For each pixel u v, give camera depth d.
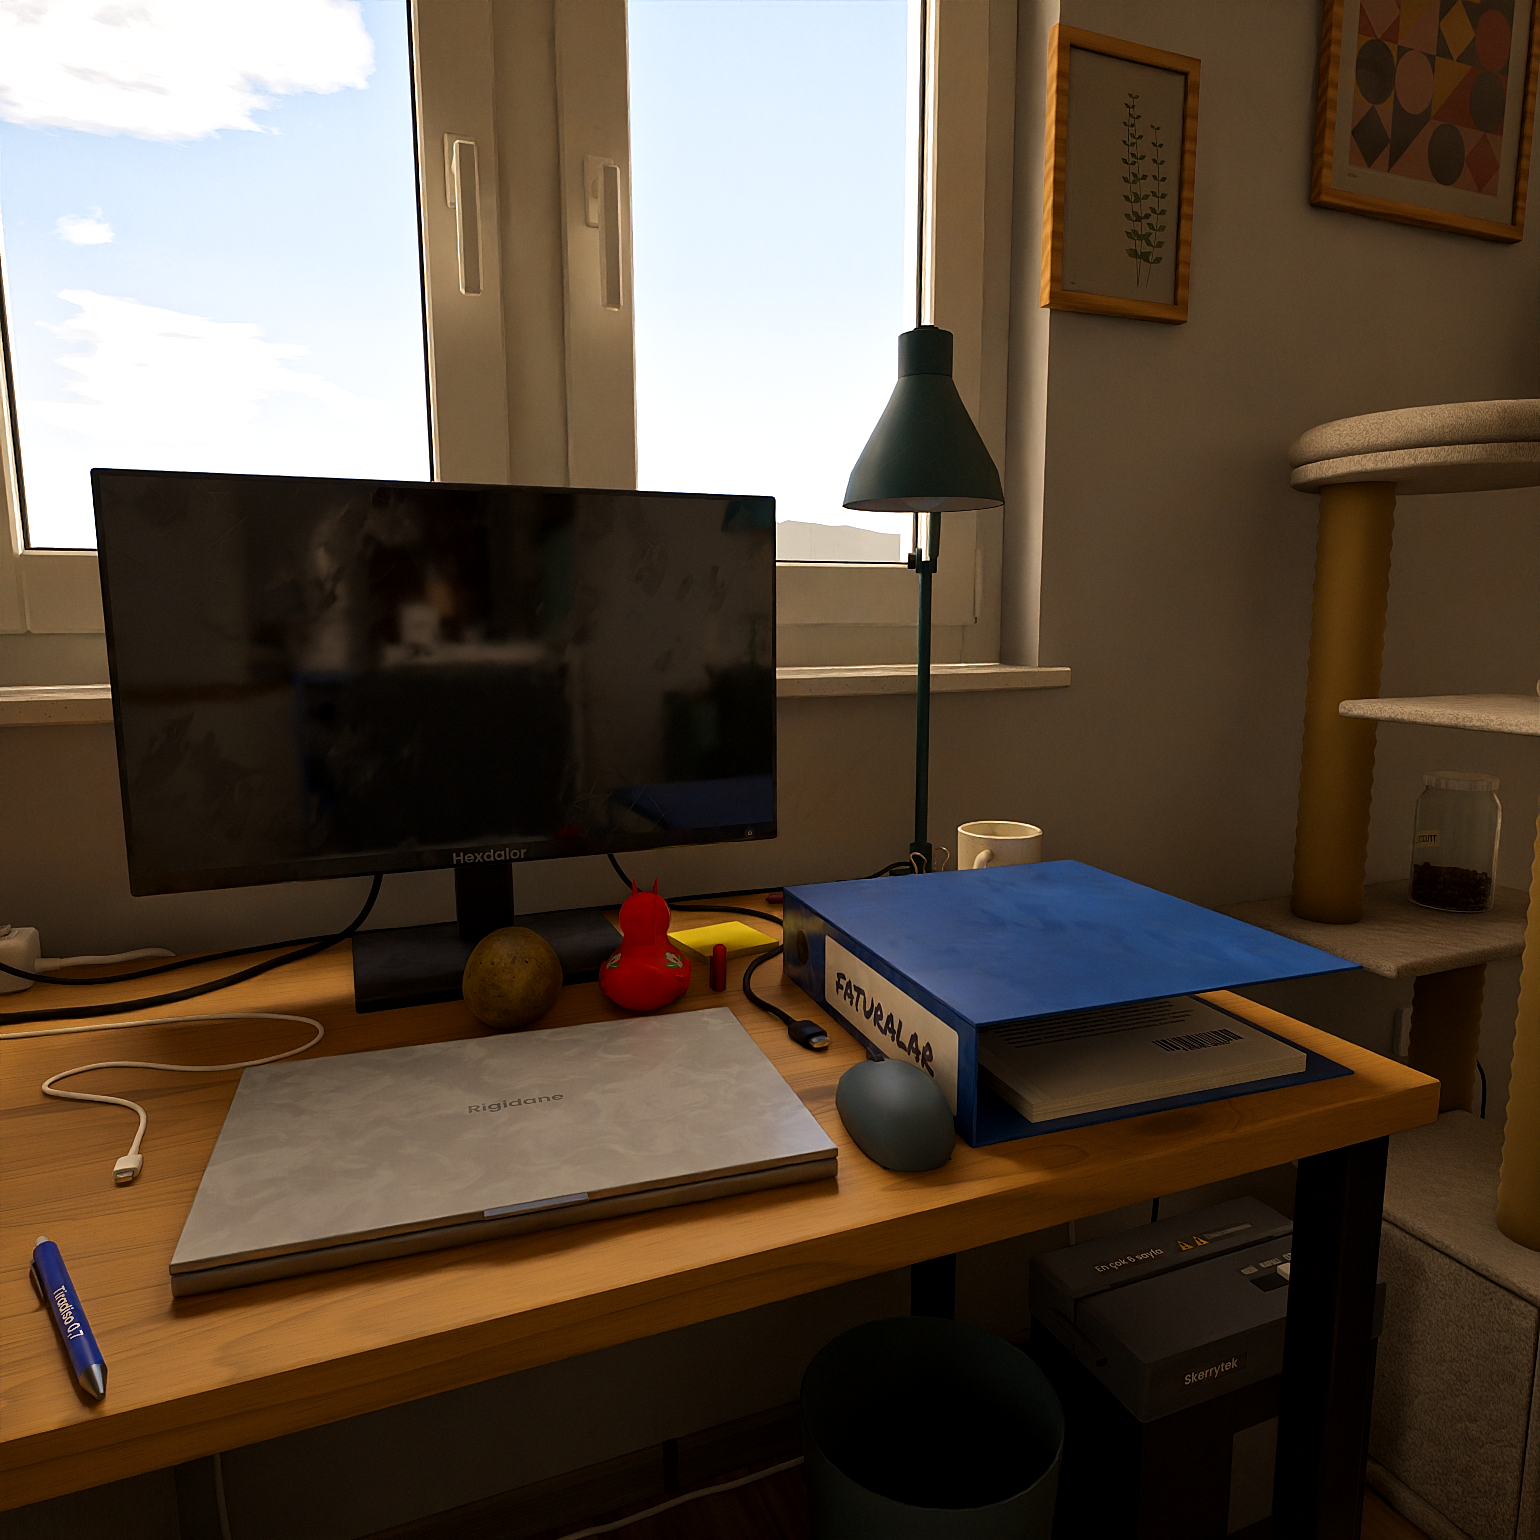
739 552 0.959
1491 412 1.117
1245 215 1.351
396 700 0.863
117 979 0.879
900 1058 0.687
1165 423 1.347
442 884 1.077
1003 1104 0.651
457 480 1.088
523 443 1.126
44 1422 0.401
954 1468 1.154
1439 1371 1.178
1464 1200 1.233
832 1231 0.523
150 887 0.813
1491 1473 1.130
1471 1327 1.141
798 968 0.862
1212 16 1.292
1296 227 1.386
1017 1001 0.625
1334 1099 0.662
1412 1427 1.214
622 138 1.104
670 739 0.958
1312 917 1.382
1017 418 1.330
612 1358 1.224
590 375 1.124
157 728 0.800
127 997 0.845
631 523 0.917
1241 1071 0.678
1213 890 1.488
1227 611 1.429
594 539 0.907
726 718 0.976
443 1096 0.628
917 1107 0.581
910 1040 0.671
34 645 0.983
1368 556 1.300
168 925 0.986
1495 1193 1.248
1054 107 1.199
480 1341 0.458
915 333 0.821
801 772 1.216
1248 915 1.413
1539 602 1.674
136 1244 0.514
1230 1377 1.027
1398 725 1.588
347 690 0.848
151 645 0.791
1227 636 1.435
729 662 0.969
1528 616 1.668
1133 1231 1.189
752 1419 1.303
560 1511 1.216
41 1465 0.398
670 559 0.935
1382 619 1.319
